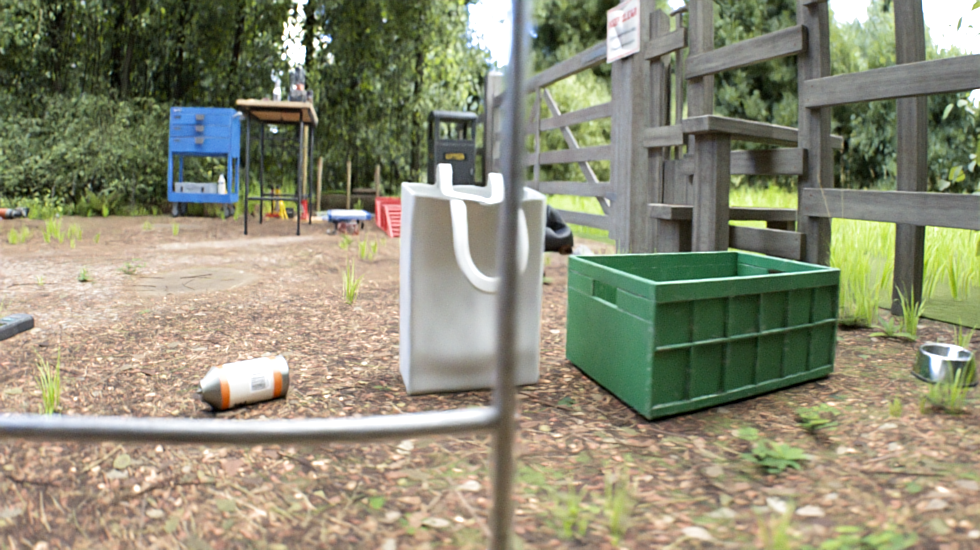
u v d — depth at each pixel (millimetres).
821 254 1922
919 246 1735
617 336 1098
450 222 1081
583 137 12931
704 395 1035
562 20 15042
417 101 8207
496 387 450
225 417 864
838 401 1033
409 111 8905
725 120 2002
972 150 12775
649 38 3095
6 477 538
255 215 5656
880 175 16454
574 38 15356
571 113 4207
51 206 4095
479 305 1129
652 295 978
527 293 1161
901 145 1782
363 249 2955
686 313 1009
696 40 2666
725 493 720
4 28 4533
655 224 3027
